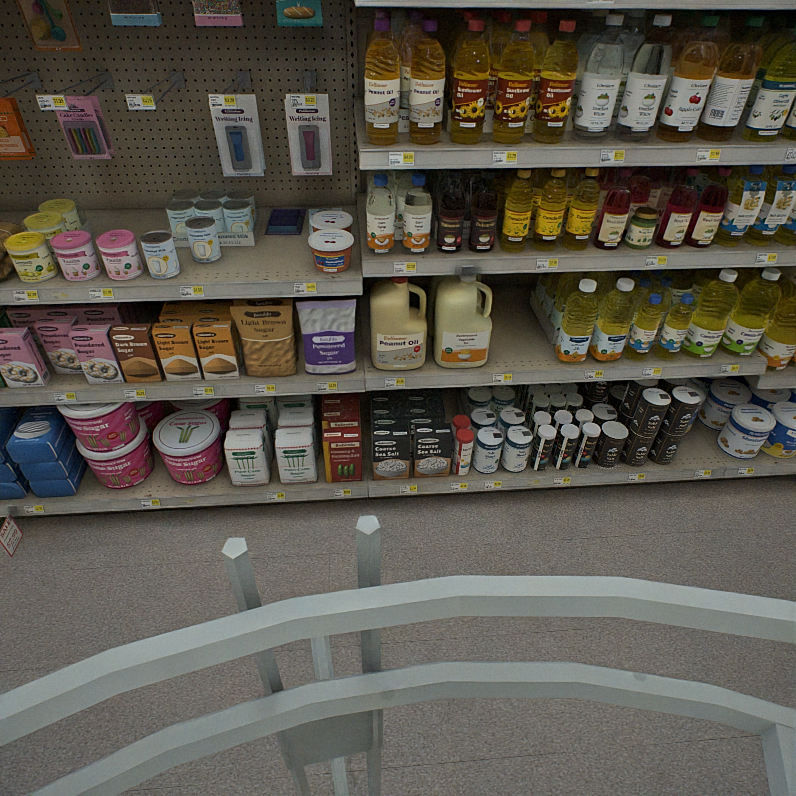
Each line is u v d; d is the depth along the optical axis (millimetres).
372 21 1495
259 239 1603
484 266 1461
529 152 1287
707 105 1312
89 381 1577
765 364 1711
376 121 1240
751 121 1321
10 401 1565
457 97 1236
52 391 1560
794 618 78
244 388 1606
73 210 1530
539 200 1484
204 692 1482
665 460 1910
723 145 1314
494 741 1403
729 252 1496
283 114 1624
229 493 1804
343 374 1635
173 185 1727
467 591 81
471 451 1824
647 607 80
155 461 1904
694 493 2024
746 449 1914
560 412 1877
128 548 1816
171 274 1418
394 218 1409
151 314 1866
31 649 1562
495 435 1824
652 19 1544
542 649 1583
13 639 1583
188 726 92
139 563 1774
